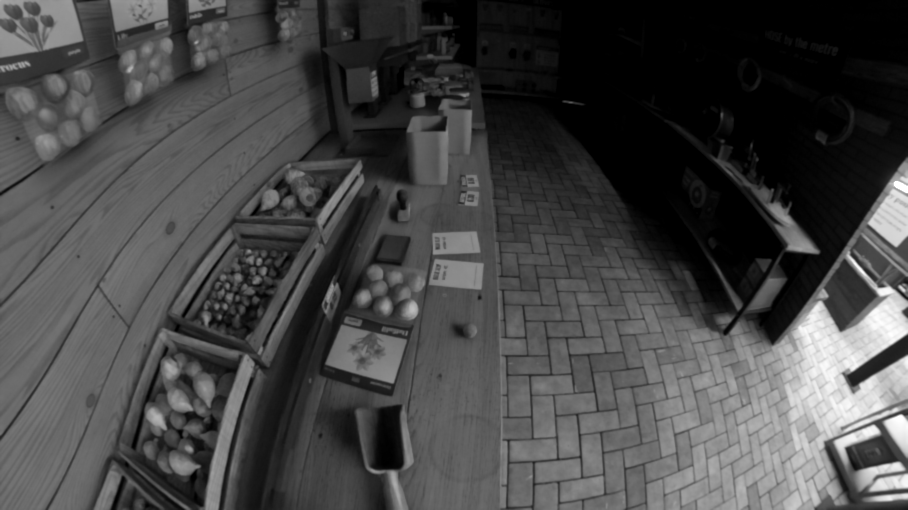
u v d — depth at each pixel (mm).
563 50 4435
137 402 287
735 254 1601
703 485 705
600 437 1066
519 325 1555
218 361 444
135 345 348
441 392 462
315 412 424
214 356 441
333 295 576
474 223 789
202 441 329
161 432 290
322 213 696
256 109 752
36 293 114
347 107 1087
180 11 302
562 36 4208
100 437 174
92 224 242
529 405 1225
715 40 1456
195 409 344
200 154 554
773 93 978
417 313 566
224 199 679
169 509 167
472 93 1855
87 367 197
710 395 1080
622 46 3410
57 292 155
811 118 629
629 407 1152
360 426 359
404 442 347
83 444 132
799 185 927
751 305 1209
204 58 374
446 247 719
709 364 1226
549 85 4895
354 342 518
